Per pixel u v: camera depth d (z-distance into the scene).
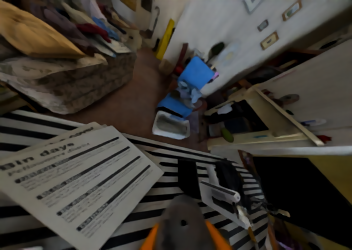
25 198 0.092
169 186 0.189
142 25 1.974
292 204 0.623
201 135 1.566
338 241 0.447
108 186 0.131
